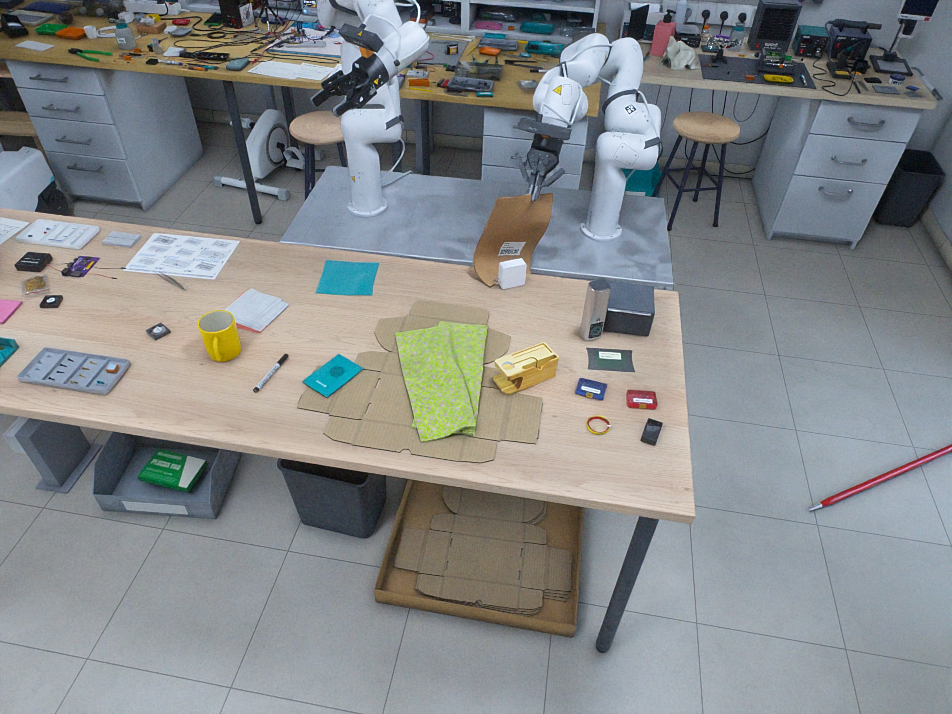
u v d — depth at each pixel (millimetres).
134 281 1748
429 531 2073
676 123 3154
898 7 3113
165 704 1709
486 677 1777
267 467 2252
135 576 1958
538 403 1468
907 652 1853
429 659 1807
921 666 1827
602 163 1904
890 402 2543
